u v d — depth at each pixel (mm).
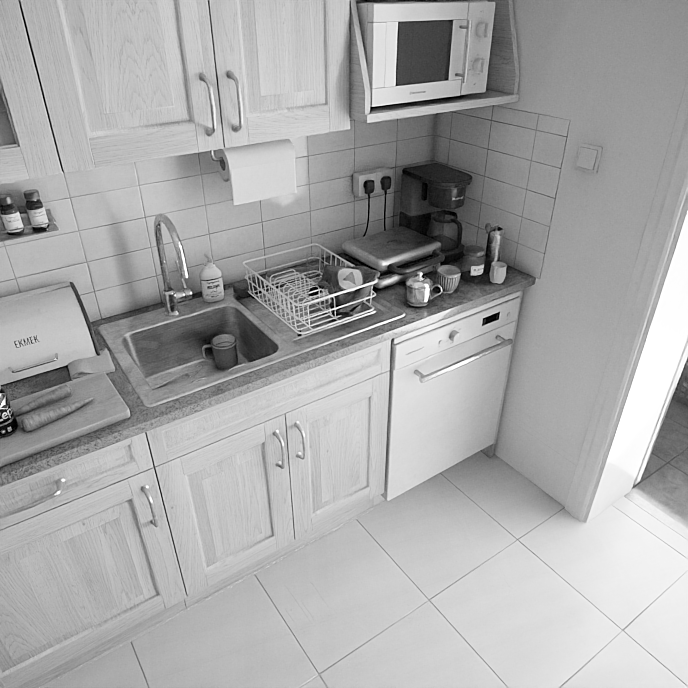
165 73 1327
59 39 1181
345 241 2277
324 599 1989
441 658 1809
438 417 2168
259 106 1497
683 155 1531
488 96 1857
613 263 1820
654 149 1604
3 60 1143
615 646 1835
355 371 1817
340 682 1748
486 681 1747
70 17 1180
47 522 1409
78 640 1642
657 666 1778
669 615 1924
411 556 2138
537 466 2396
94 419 1383
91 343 1628
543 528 2243
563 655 1813
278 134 1555
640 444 2214
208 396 1495
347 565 2106
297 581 2050
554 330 2102
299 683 1746
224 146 1488
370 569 2091
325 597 1995
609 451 2060
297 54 1487
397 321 1823
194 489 1648
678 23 1454
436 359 2000
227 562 1864
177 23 1299
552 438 2276
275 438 1735
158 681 1752
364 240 2085
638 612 1935
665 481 2451
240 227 1986
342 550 2163
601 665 1784
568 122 1789
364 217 2278
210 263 1872
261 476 1783
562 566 2094
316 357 1649
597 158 1745
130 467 1479
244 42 1404
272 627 1902
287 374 1607
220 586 1999
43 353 1567
